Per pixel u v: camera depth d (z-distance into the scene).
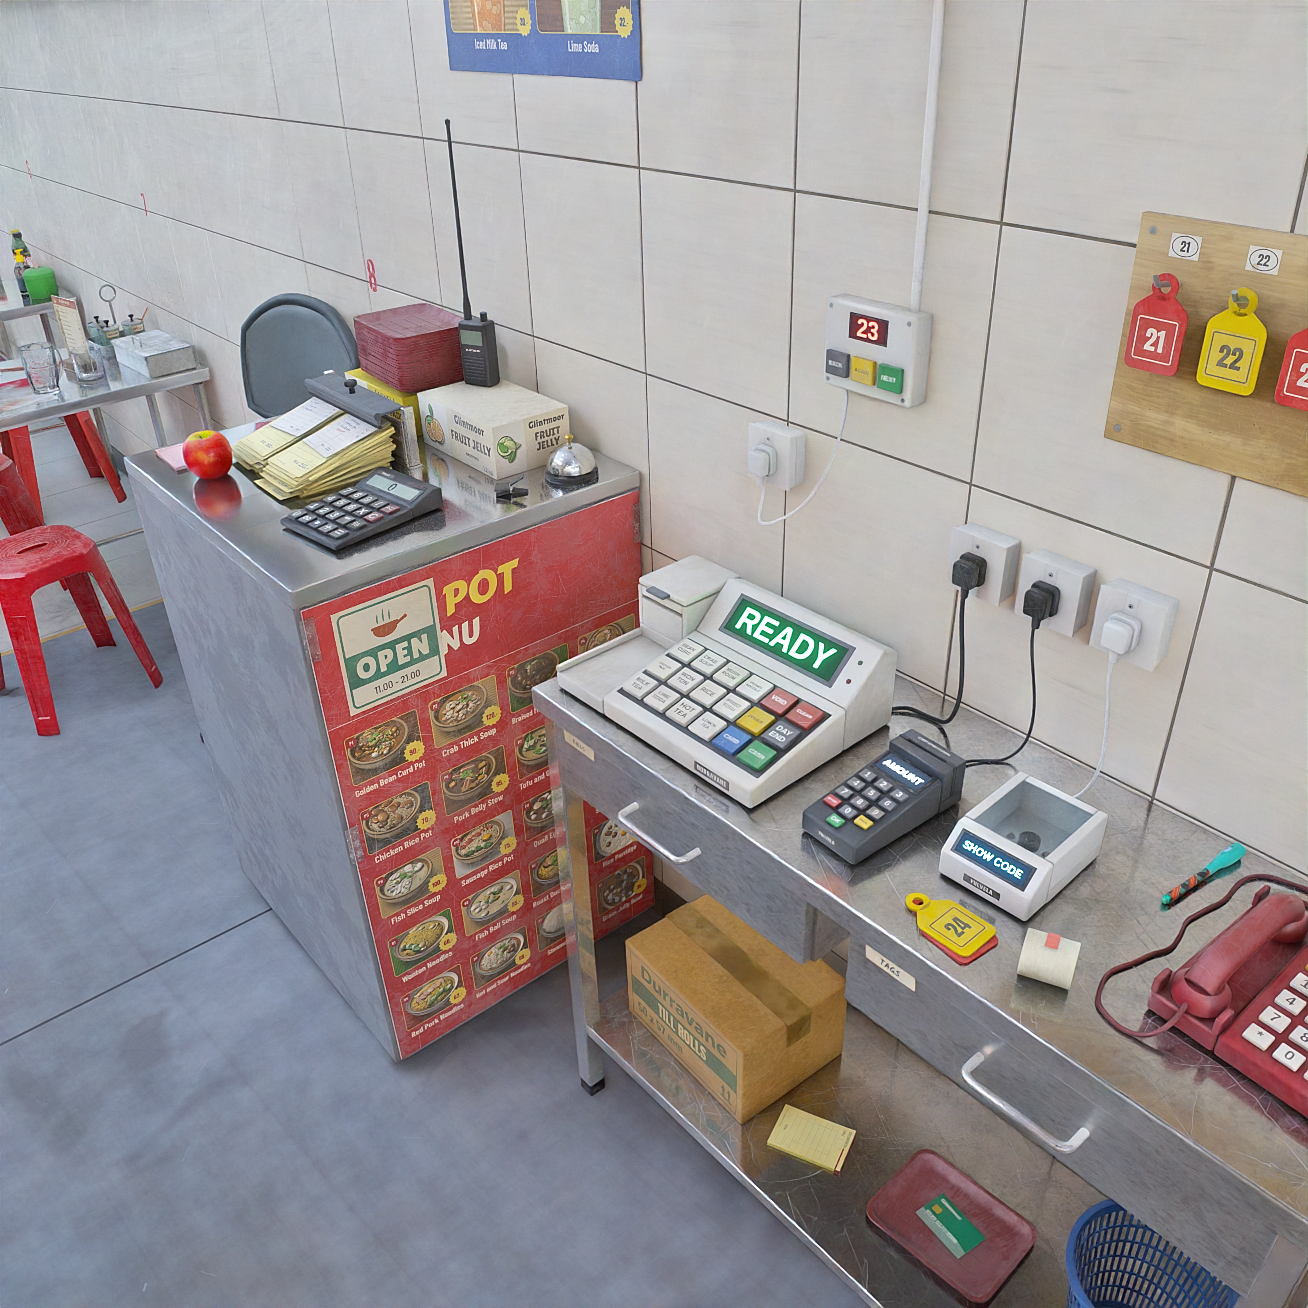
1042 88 1.103
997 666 1.423
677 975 1.762
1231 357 1.021
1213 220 1.025
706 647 1.505
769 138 1.394
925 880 1.205
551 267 1.839
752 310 1.526
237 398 3.220
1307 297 0.976
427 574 1.643
